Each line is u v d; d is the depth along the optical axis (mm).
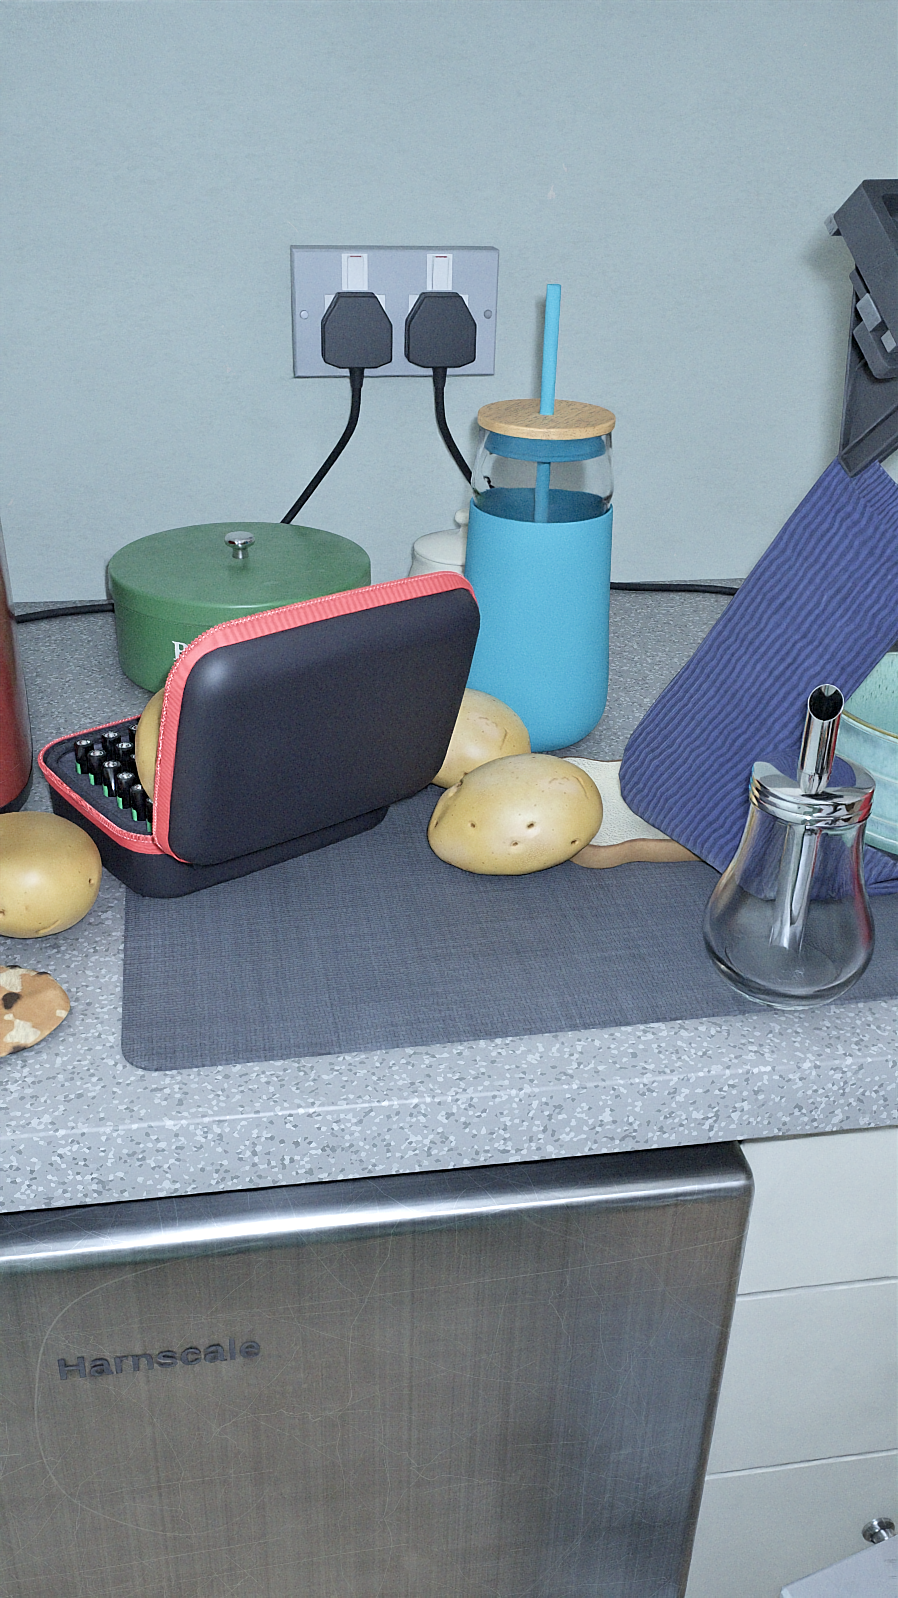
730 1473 790
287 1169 576
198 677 577
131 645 925
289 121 952
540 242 1016
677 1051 602
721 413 1098
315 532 1011
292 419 1046
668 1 955
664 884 722
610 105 980
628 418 1088
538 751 854
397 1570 715
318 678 610
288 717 614
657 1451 704
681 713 719
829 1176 688
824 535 654
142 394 1020
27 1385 610
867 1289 733
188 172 956
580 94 973
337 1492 678
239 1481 663
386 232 995
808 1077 600
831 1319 739
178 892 692
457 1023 613
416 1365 645
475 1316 636
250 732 605
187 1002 622
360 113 956
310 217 982
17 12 897
